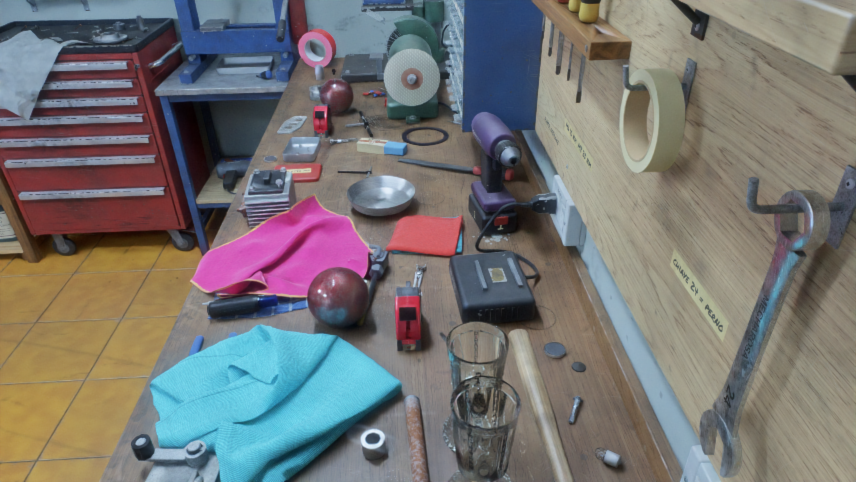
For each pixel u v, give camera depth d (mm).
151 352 2245
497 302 942
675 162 616
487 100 1230
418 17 1826
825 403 408
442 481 729
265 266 1089
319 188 1388
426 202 1322
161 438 755
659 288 668
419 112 1729
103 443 1898
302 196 1357
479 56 1181
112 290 2577
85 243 2902
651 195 680
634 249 737
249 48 2449
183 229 2756
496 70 1197
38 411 2016
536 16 1145
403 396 845
